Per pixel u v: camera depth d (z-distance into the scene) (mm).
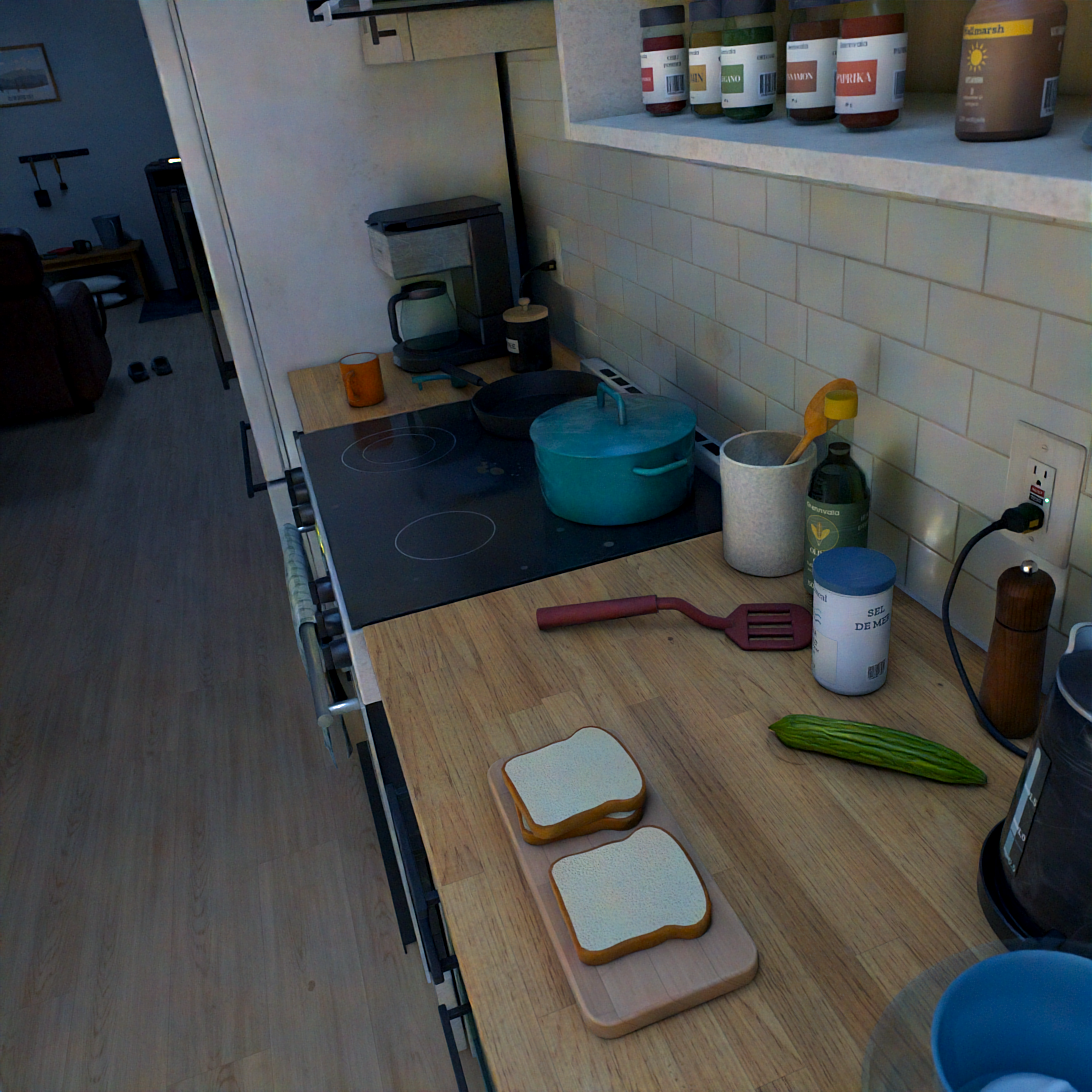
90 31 7084
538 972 717
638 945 701
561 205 1991
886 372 1070
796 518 1151
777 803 847
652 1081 634
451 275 2206
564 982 708
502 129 2176
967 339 934
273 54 1961
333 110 2041
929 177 509
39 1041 1733
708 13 834
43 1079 1665
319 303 2195
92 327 5238
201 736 2492
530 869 785
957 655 909
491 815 869
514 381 1867
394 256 1962
